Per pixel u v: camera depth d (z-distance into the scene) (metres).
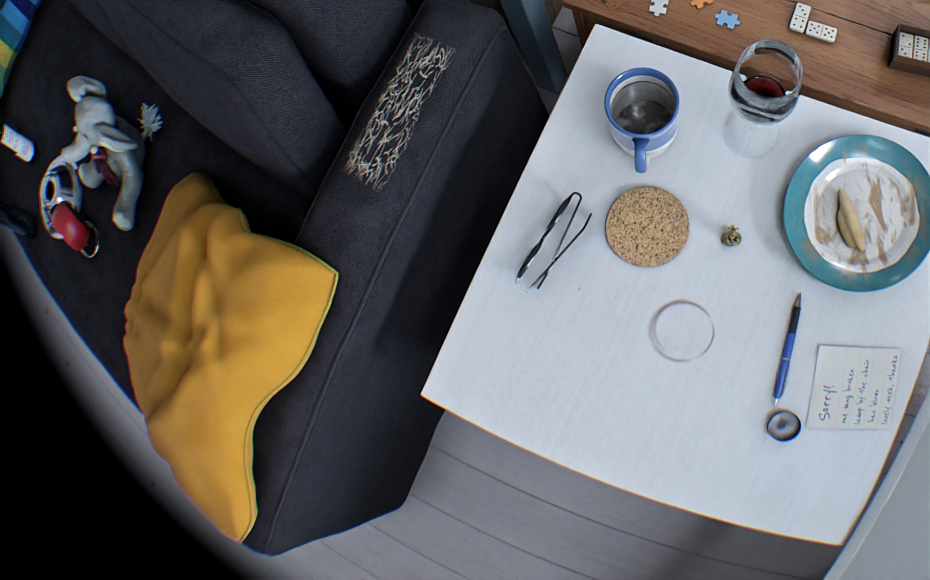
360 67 0.826
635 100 0.833
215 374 0.517
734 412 0.643
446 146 0.807
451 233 0.884
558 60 1.402
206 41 0.626
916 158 0.776
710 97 0.847
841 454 0.608
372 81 0.861
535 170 0.798
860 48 1.024
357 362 0.682
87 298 0.757
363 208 0.727
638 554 0.944
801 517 0.566
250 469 0.496
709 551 0.946
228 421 0.501
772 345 0.685
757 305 0.711
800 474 0.597
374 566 0.870
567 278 0.729
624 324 0.701
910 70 0.995
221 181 0.916
